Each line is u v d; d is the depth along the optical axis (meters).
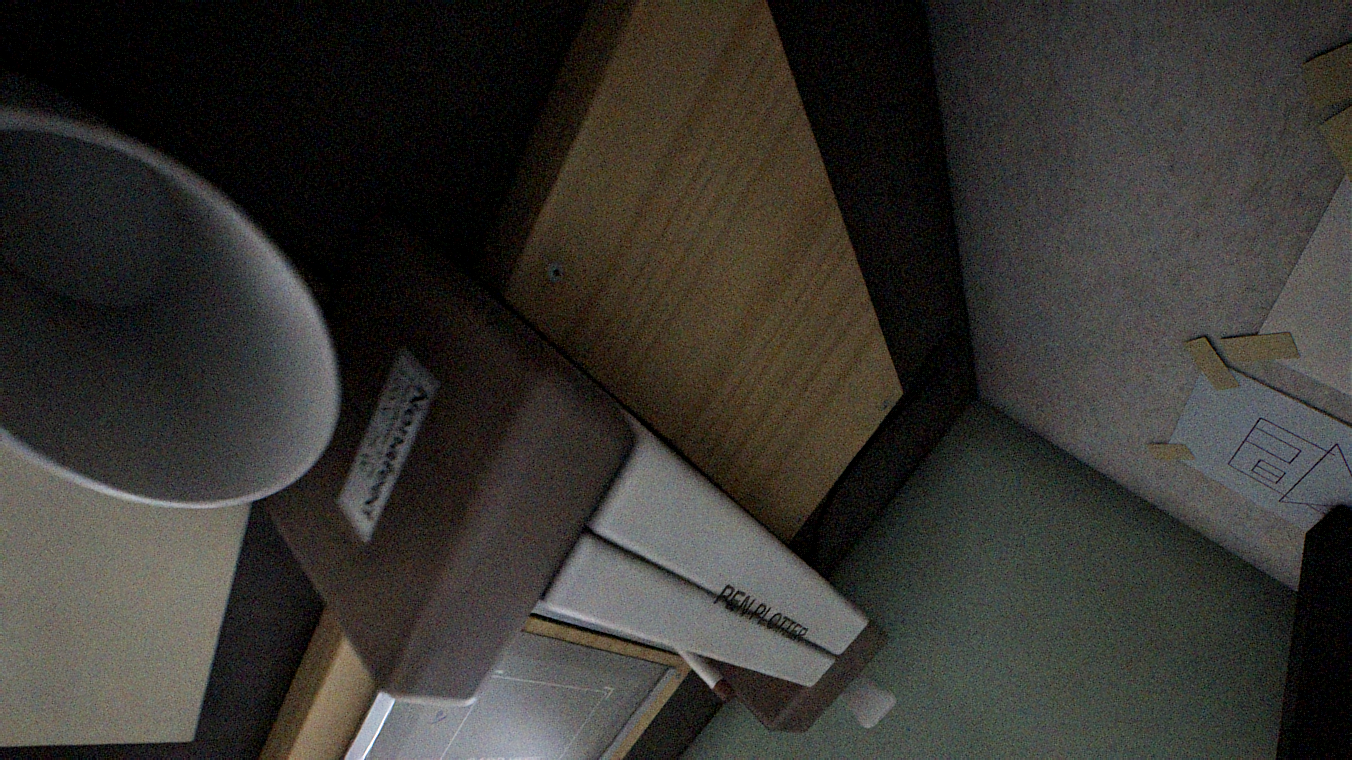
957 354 0.527
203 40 0.170
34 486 0.213
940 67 0.320
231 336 0.184
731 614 0.328
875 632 0.518
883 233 0.379
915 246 0.405
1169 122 0.260
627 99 0.220
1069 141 0.302
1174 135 0.263
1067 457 0.588
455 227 0.237
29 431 0.137
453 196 0.230
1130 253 0.333
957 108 0.334
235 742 0.344
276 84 0.184
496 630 0.221
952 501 0.644
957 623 0.643
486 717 0.429
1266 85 0.224
